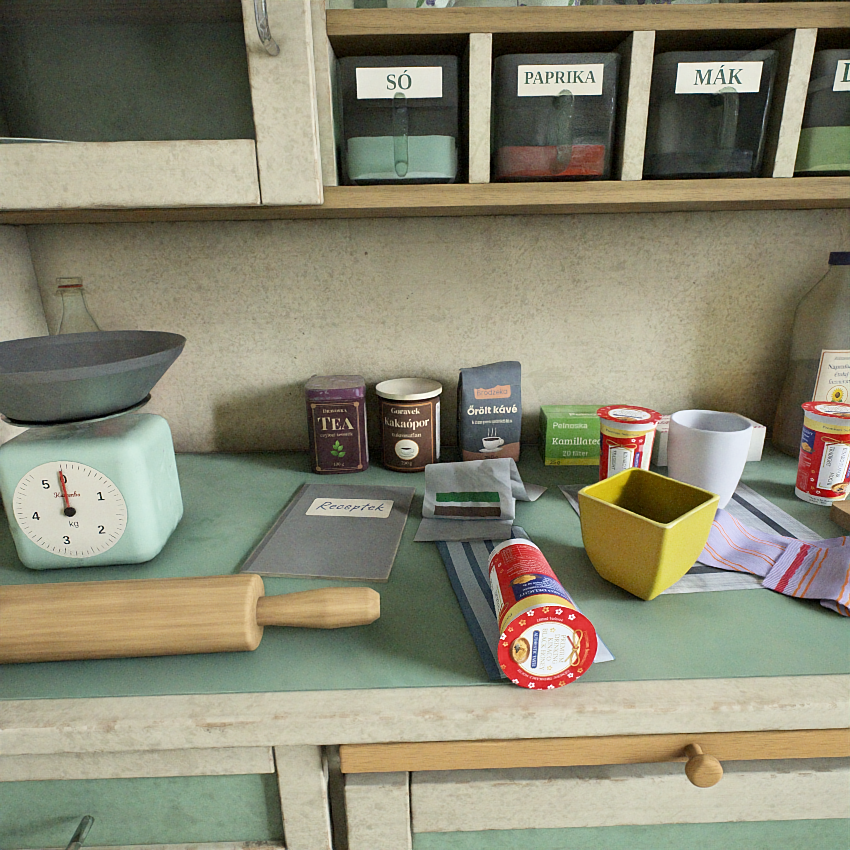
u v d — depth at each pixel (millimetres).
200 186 468
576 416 772
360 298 804
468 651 442
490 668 420
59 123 738
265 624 443
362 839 441
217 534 624
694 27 458
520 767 438
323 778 422
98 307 800
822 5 455
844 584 487
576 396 856
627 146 485
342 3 576
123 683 417
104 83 725
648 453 629
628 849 460
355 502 683
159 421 595
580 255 792
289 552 578
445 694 404
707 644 444
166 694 407
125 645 419
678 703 393
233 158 462
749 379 853
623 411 654
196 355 825
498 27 456
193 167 464
